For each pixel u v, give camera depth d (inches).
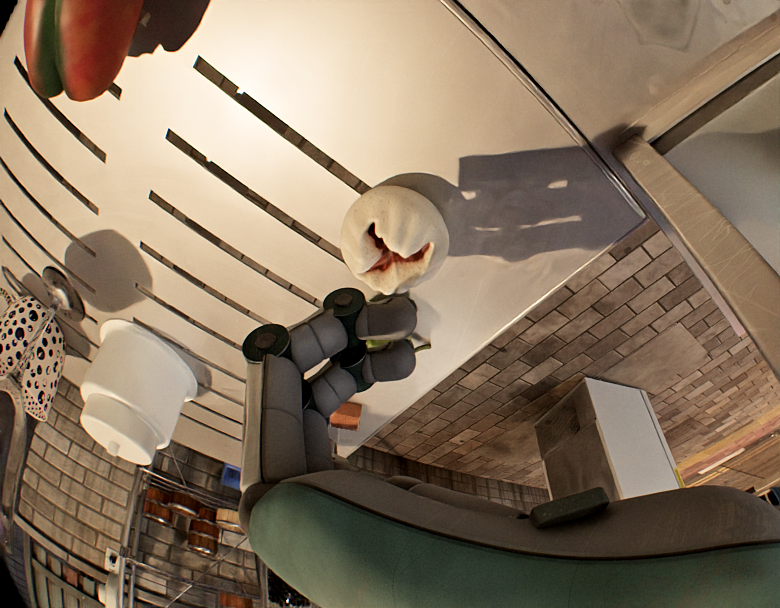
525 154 6.65
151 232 4.60
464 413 71.70
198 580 25.27
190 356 7.03
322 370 4.06
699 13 5.37
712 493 2.29
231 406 8.83
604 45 5.54
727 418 112.66
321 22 3.90
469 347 9.80
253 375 2.85
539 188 7.22
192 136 4.02
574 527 2.27
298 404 3.01
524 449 89.22
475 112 5.84
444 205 6.89
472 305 8.83
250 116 4.37
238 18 3.19
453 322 9.04
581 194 7.56
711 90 6.15
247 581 32.43
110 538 15.47
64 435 15.15
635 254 54.39
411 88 5.20
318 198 5.90
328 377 3.93
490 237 7.69
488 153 6.43
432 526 2.00
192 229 5.10
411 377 10.05
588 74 5.86
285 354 3.20
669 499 2.40
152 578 18.39
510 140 6.38
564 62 5.61
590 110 6.35
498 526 2.18
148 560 19.64
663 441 71.84
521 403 73.90
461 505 3.28
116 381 4.54
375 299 7.90
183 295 5.87
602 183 7.50
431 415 69.51
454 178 6.58
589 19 5.16
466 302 8.72
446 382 63.47
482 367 63.05
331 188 5.88
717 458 145.09
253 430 2.44
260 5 3.24
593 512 2.45
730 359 84.51
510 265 8.33
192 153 25.26
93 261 3.99
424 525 1.98
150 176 3.94
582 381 73.62
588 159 7.05
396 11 4.24
